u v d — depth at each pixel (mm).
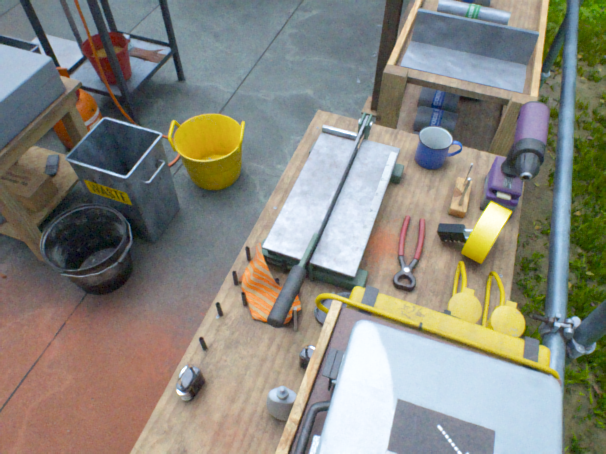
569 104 1616
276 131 2592
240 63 2962
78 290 1984
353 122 1376
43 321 1898
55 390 1736
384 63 2437
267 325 989
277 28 3207
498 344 687
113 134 2016
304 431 553
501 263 1089
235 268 1072
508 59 1527
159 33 3157
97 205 1931
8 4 3352
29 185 1989
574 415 4074
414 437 521
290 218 1067
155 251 2109
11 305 1939
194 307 1944
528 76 1487
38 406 1701
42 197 2023
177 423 870
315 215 1073
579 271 4915
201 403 892
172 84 2828
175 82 2840
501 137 1472
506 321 803
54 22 3221
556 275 1208
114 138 2035
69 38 3106
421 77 1477
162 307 1943
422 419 532
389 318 701
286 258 1055
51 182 2051
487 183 1187
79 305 1945
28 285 1996
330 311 670
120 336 1865
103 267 1799
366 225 1057
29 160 2214
